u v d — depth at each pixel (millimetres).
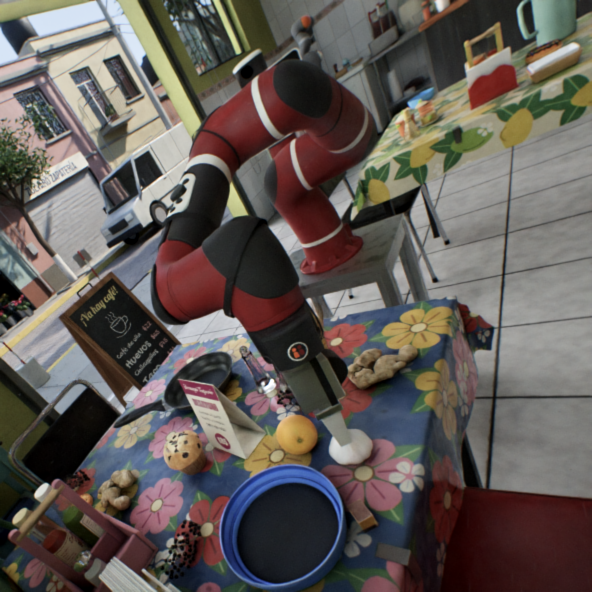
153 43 3698
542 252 1682
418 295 1304
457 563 622
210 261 423
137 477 811
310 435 565
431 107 1591
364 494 494
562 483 1000
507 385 1297
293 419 582
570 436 1073
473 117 1323
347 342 758
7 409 2470
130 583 434
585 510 583
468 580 597
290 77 580
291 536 500
